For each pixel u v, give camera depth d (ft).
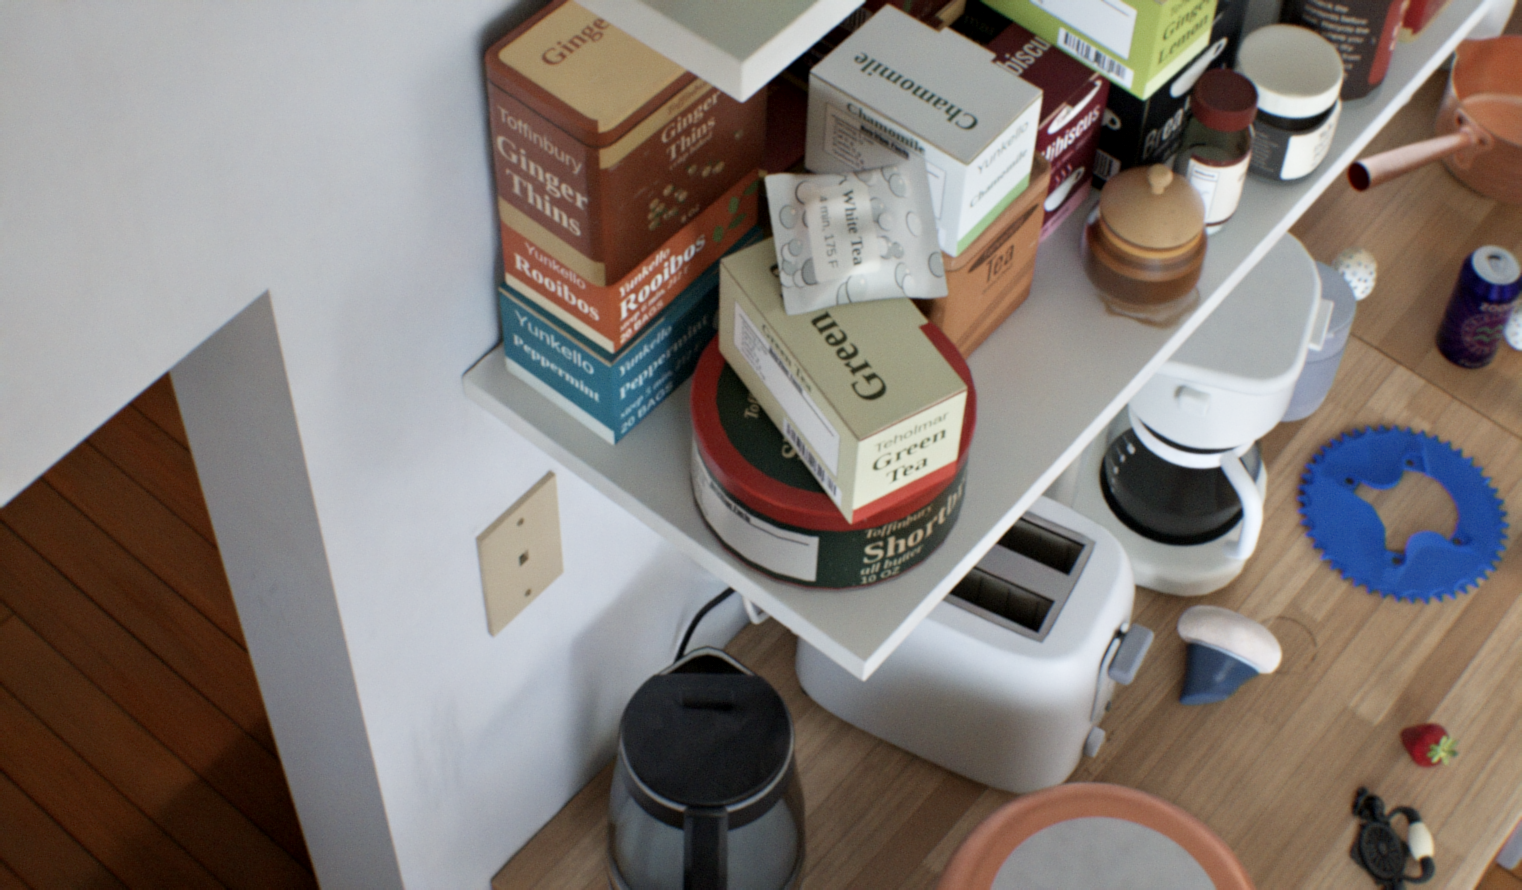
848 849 6.156
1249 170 4.885
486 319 4.517
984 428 4.508
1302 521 6.789
